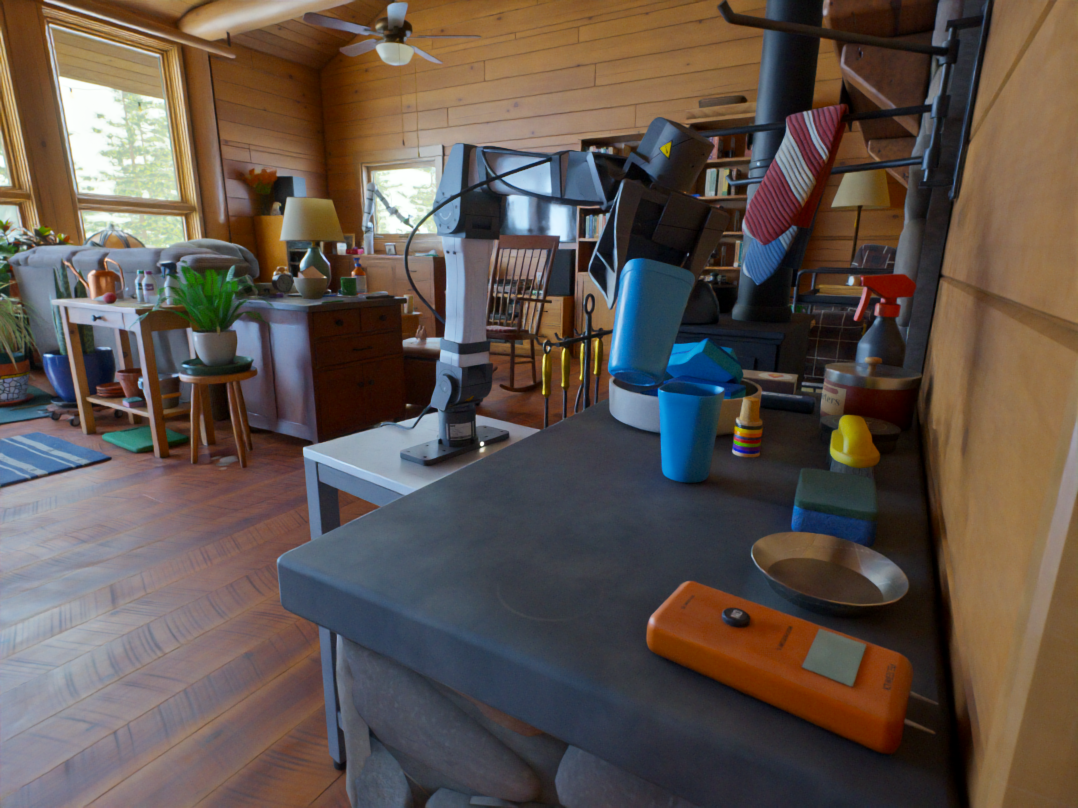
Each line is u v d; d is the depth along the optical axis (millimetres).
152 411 2739
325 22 4255
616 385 929
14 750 1172
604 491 611
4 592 1702
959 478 444
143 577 1783
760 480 647
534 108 5664
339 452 966
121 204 5394
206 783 1101
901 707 292
